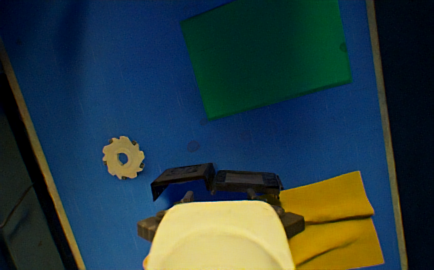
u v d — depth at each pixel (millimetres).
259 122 426
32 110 484
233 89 417
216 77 417
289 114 416
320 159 423
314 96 405
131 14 421
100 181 493
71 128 479
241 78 412
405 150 1253
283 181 440
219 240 99
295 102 411
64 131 483
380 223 430
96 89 456
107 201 500
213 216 164
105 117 465
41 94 474
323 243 441
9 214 463
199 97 432
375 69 386
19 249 487
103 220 510
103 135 473
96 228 517
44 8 440
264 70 404
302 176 434
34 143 500
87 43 442
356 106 399
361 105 397
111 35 433
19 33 456
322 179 430
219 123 436
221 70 414
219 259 84
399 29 1153
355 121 403
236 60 407
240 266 81
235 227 116
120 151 466
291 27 386
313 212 433
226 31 399
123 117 460
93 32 436
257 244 105
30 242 512
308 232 451
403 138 1243
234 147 441
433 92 1184
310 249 446
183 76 429
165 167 467
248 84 412
